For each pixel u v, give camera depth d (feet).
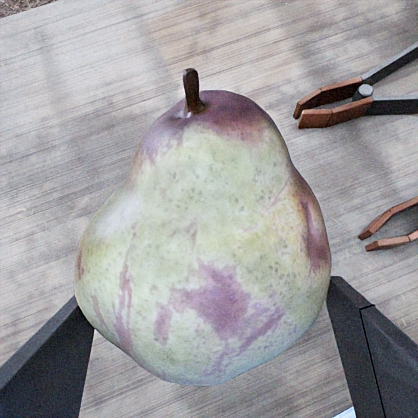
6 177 0.754
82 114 0.798
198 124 0.237
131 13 0.890
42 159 0.765
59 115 0.799
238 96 0.259
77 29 0.878
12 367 0.215
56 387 0.259
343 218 0.702
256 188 0.243
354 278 0.664
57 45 0.864
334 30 0.853
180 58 0.840
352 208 0.708
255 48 0.843
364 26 0.854
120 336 0.265
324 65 0.821
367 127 0.766
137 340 0.254
